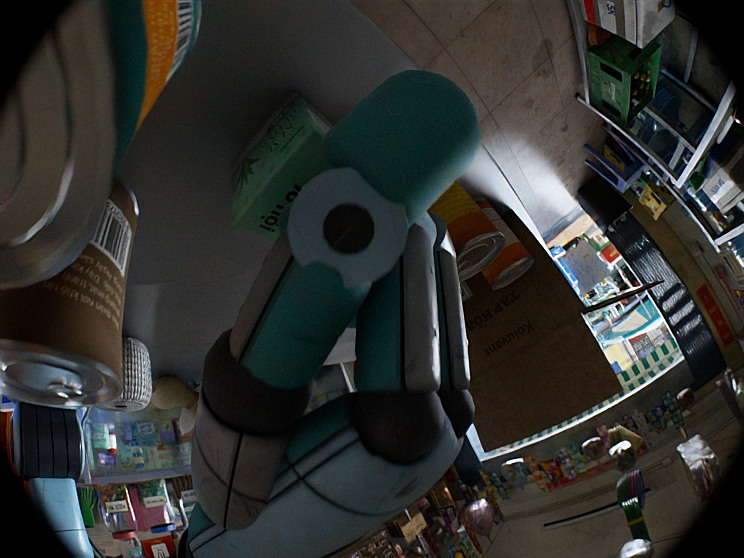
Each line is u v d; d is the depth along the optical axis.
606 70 0.771
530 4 0.619
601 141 1.604
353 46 0.110
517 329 0.302
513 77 0.927
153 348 0.256
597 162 1.874
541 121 1.224
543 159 1.547
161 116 0.096
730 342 1.149
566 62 0.895
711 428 1.036
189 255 0.180
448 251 0.089
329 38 0.102
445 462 0.055
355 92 0.134
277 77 0.110
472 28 0.694
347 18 0.095
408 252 0.063
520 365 0.291
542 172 1.680
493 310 0.327
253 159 0.122
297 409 0.051
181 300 0.215
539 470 2.221
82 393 0.074
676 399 1.395
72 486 0.174
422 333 0.055
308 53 0.105
